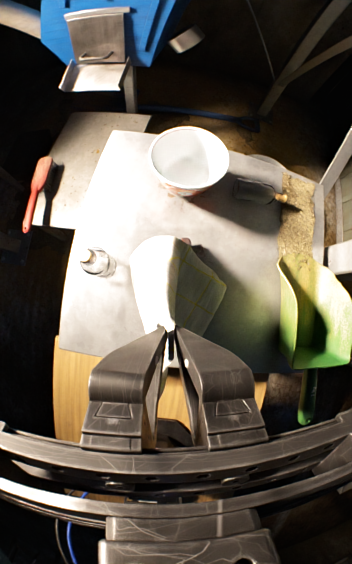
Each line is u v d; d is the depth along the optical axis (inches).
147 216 13.16
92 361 14.90
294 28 22.20
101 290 12.45
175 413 16.33
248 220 14.78
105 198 12.49
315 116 48.46
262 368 14.87
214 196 14.23
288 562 36.96
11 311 30.51
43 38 6.01
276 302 15.18
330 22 12.70
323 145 48.21
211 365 3.05
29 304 31.65
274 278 15.17
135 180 12.96
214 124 40.63
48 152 31.77
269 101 37.91
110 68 12.62
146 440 2.48
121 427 2.12
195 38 11.59
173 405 16.31
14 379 30.02
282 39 26.61
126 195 12.83
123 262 12.80
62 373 14.22
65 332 11.80
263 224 15.05
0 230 29.62
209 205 14.14
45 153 30.89
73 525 29.32
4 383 29.22
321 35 16.38
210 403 2.66
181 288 12.82
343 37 19.93
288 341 12.67
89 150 23.16
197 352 3.57
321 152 47.79
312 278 15.85
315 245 16.14
